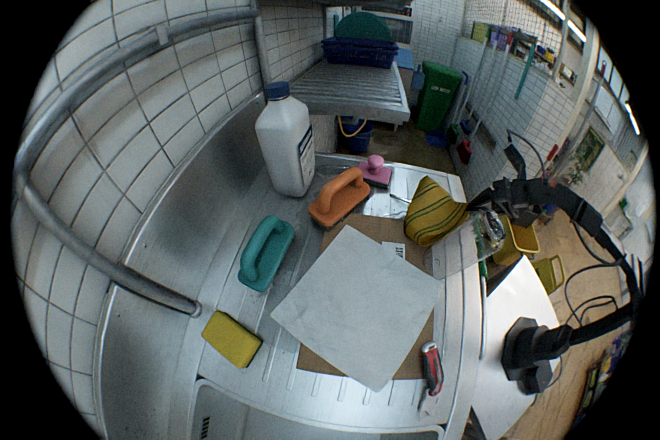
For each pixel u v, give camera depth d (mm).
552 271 636
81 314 77
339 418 215
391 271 368
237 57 327
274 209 469
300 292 350
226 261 385
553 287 568
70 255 78
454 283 354
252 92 435
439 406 209
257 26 299
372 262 380
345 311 326
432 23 1391
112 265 138
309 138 420
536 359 218
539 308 360
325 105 499
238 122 390
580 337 110
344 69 731
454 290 345
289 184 445
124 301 156
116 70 92
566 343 145
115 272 140
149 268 213
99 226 132
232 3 217
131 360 135
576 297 823
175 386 208
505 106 900
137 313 177
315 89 573
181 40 171
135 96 145
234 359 241
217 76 296
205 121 312
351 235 416
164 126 220
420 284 350
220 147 354
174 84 207
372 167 476
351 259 385
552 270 638
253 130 460
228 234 424
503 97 902
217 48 258
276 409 222
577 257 1079
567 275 999
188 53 201
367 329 306
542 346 221
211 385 231
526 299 391
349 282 358
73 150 72
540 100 543
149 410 114
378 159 472
